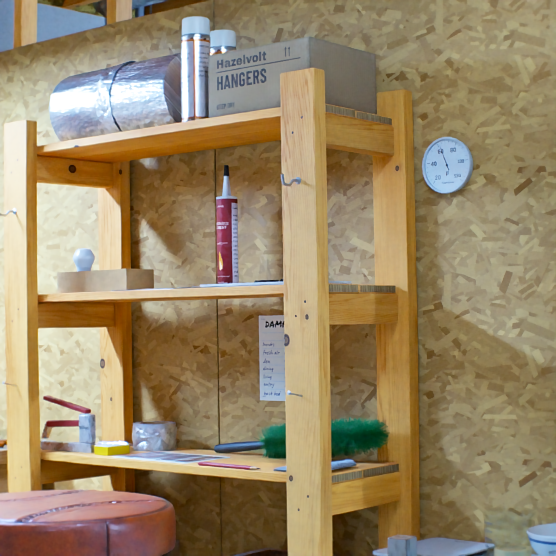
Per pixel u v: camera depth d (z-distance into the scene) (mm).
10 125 3103
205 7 3197
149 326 3303
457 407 2714
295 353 2526
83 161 3243
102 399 3340
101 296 2941
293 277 2532
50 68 3573
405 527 2733
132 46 3362
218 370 3154
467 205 2706
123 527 2242
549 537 2353
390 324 2768
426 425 2763
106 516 2252
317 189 2503
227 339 3131
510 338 2635
